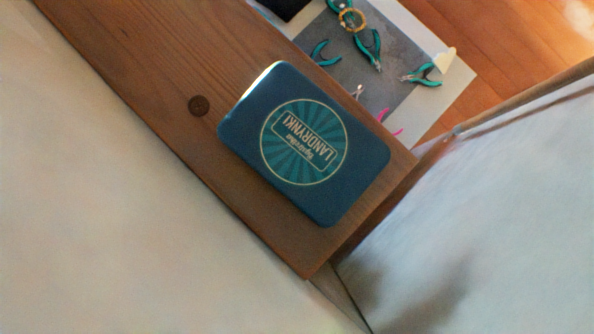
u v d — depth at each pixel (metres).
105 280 0.120
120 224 0.169
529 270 0.356
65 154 0.179
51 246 0.109
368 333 0.531
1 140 0.132
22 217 0.107
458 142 1.096
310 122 0.425
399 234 0.870
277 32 0.506
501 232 0.470
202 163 0.491
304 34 1.165
